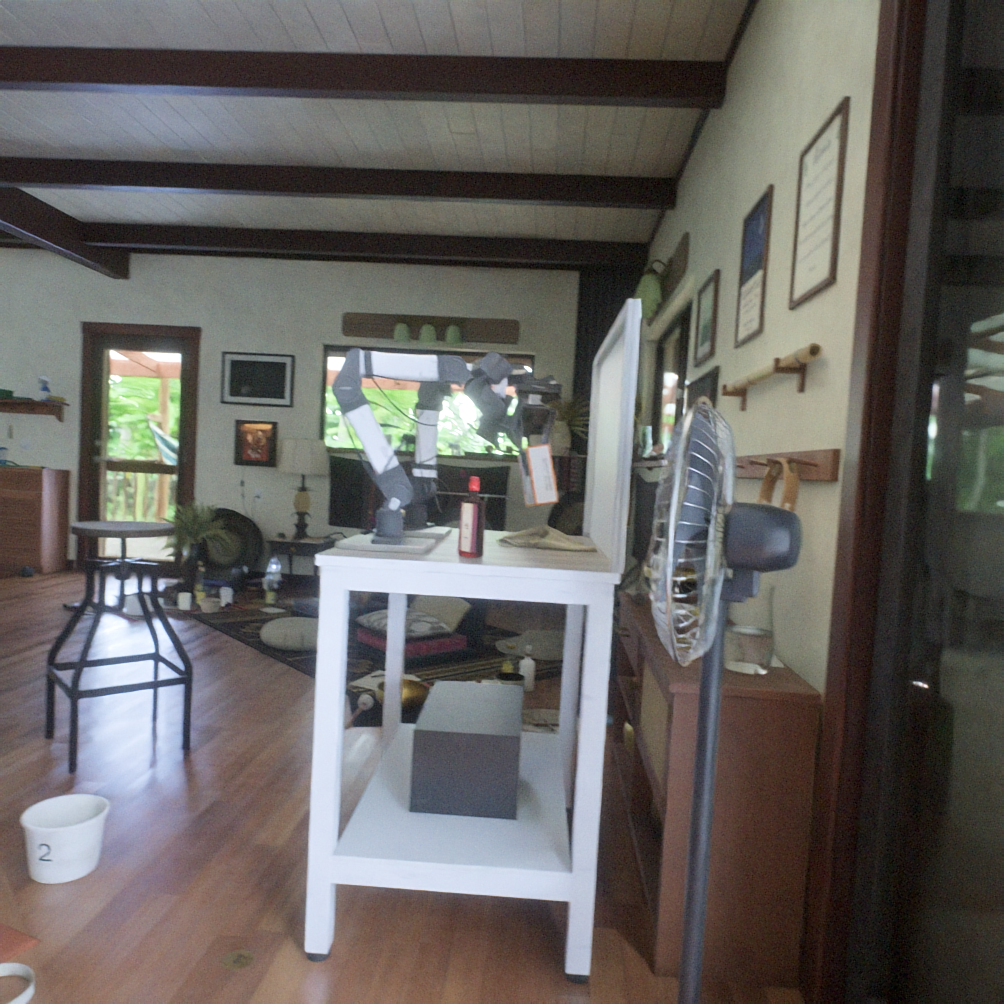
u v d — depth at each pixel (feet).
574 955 5.192
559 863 5.289
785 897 5.239
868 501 4.752
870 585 4.777
